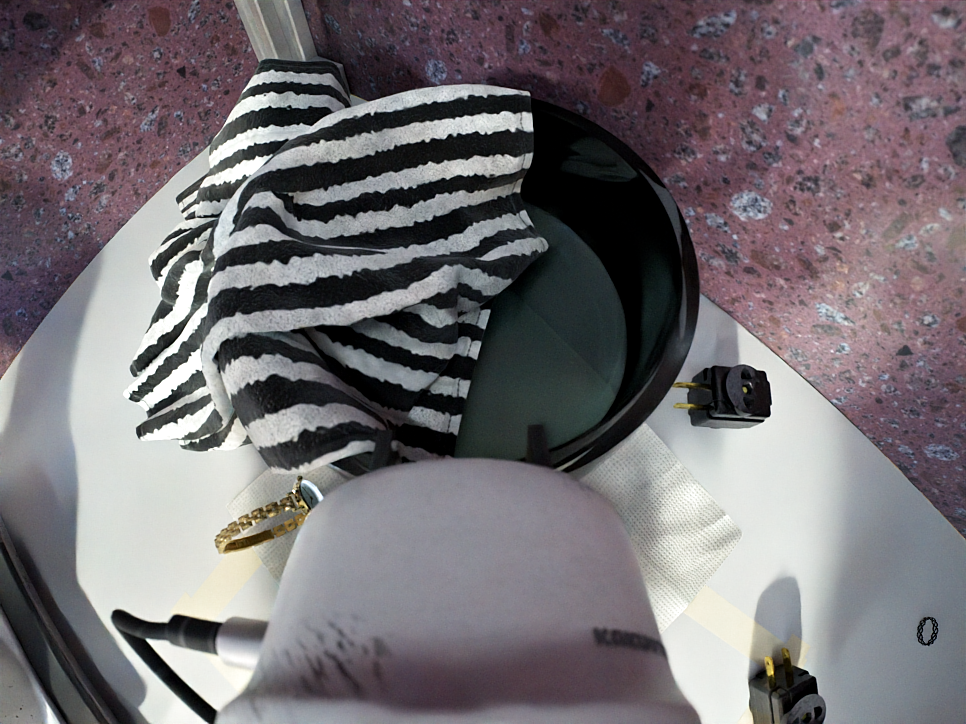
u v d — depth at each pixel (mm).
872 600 192
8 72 147
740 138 161
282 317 147
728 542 211
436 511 70
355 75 308
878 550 202
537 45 192
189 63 252
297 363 149
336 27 267
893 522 207
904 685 168
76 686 159
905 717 160
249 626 69
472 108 187
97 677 182
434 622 52
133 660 189
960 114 81
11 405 245
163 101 257
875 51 89
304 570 67
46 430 238
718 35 128
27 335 262
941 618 180
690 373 245
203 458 232
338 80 246
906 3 71
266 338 147
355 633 52
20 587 177
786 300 212
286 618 60
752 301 234
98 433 237
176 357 228
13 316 242
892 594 191
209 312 144
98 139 231
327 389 148
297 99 229
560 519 71
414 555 62
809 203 158
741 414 202
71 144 214
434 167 207
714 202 201
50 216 231
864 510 212
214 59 268
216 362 154
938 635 176
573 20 166
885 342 173
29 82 162
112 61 201
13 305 238
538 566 61
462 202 213
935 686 164
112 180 263
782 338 235
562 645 50
